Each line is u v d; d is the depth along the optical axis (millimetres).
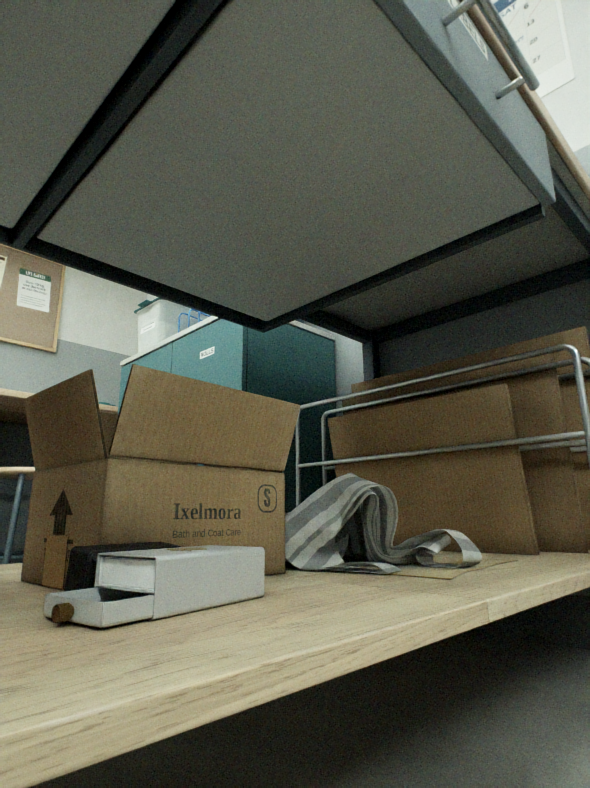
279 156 627
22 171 650
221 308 1103
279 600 396
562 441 898
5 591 459
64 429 498
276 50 485
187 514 498
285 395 1506
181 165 641
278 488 603
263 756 591
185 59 493
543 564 669
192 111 556
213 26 460
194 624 308
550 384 921
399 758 583
